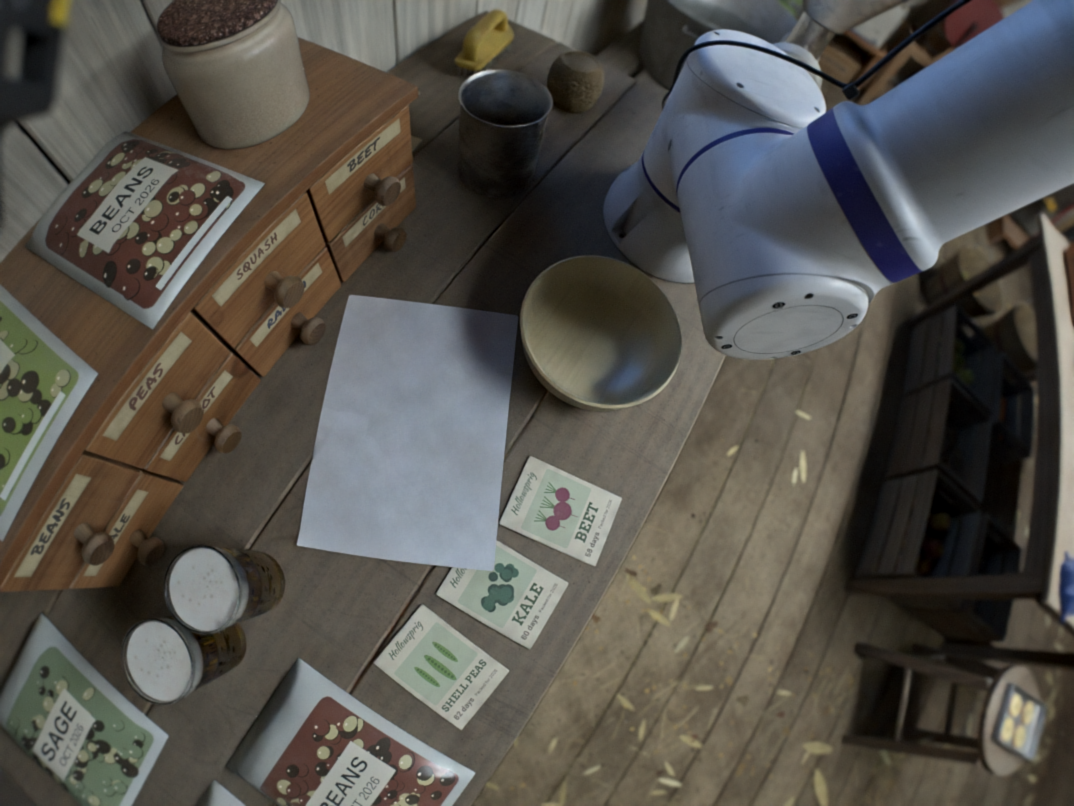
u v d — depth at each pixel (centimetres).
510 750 115.3
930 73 23.9
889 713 133.0
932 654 131.4
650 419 56.5
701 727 124.5
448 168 63.4
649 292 55.2
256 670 40.8
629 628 131.5
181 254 32.5
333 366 52.1
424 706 42.8
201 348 37.4
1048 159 19.6
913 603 137.6
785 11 116.9
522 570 48.6
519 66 73.3
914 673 139.4
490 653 45.7
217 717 38.2
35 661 32.9
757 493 151.1
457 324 56.1
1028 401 162.0
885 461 164.6
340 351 52.8
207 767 36.1
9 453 24.8
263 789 35.3
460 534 48.8
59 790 30.6
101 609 38.8
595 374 56.2
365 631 44.3
